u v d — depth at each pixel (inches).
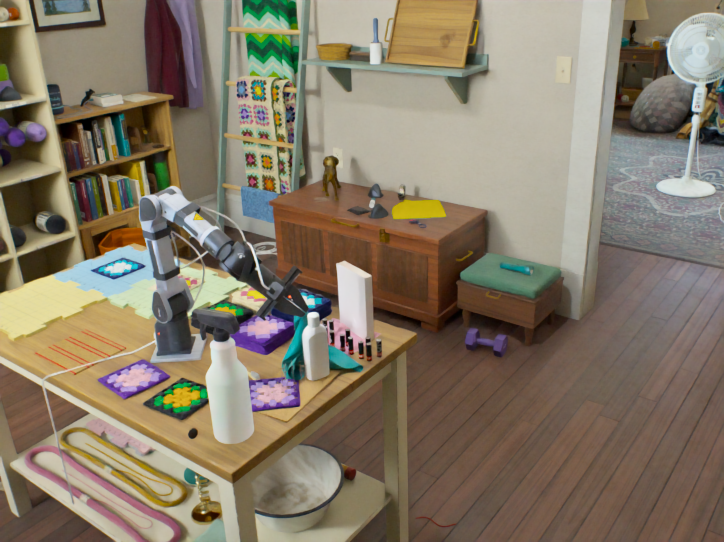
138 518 83.20
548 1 123.49
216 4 170.44
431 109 145.09
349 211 144.14
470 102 139.27
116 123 155.47
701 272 158.79
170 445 61.99
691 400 115.18
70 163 147.04
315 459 86.93
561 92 127.75
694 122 201.42
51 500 98.98
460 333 137.57
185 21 168.18
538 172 135.87
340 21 150.85
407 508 87.28
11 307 85.63
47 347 76.97
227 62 166.85
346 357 72.17
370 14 145.83
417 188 154.11
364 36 148.57
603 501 95.16
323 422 69.44
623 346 131.13
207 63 179.35
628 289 152.33
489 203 144.69
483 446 106.43
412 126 149.29
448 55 132.56
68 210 143.69
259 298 83.53
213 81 180.34
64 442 95.62
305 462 87.44
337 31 152.21
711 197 203.20
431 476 100.81
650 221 187.67
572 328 137.87
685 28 192.67
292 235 152.47
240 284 89.36
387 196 152.49
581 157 128.94
